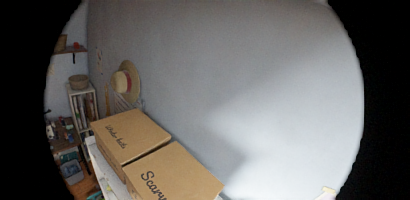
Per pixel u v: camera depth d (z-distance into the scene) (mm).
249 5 418
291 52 384
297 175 450
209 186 532
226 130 593
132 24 845
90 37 1474
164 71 751
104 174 607
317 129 386
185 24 591
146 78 877
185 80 671
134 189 464
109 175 612
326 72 341
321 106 367
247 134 536
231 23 470
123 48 986
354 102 310
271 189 524
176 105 757
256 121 502
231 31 478
